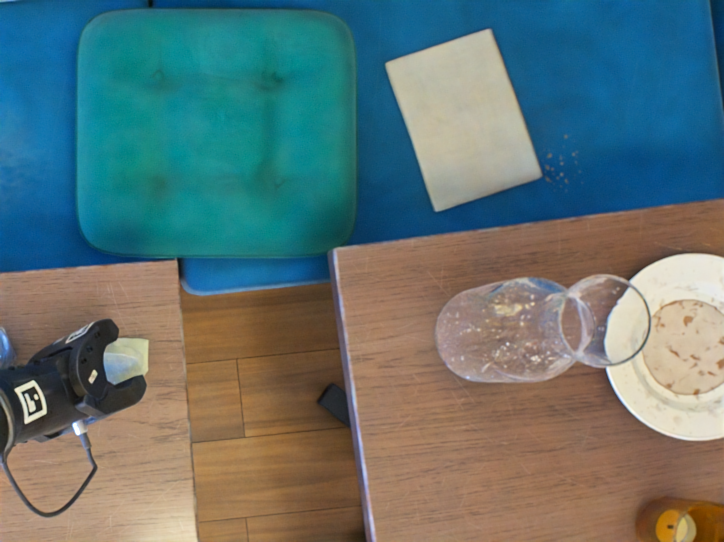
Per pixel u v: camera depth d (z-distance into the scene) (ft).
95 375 2.986
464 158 4.306
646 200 4.324
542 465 3.402
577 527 3.394
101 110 4.114
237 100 4.109
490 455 3.403
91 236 4.170
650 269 3.363
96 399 2.955
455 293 3.423
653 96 4.339
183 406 3.410
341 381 5.834
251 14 4.142
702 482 3.399
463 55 4.323
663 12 4.352
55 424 2.888
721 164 4.333
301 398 5.830
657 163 4.329
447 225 4.320
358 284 3.424
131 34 4.119
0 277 3.426
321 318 5.847
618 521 3.395
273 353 5.840
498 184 4.303
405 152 4.332
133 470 3.402
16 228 4.322
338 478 5.814
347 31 4.195
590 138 4.333
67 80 4.344
